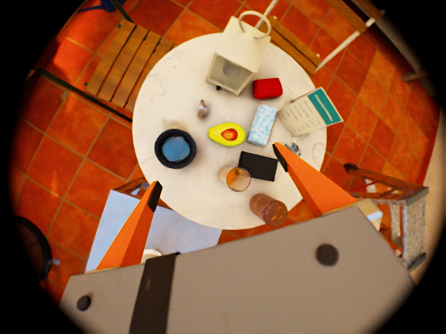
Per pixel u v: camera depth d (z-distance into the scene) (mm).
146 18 1187
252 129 588
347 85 1574
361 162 1642
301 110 554
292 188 672
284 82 647
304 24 1458
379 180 1126
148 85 550
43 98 1065
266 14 888
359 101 1612
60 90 1091
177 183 582
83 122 1137
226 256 62
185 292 56
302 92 665
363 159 1646
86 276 71
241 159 597
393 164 1746
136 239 123
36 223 1085
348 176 1612
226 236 1386
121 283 65
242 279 54
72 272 1150
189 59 572
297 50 931
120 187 788
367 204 83
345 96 1573
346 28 1558
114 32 1146
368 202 83
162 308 53
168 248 764
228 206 622
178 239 772
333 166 1570
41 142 1079
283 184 663
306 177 115
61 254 1131
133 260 113
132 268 69
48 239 1108
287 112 600
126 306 57
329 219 61
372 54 1639
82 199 1156
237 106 614
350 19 751
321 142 691
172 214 762
